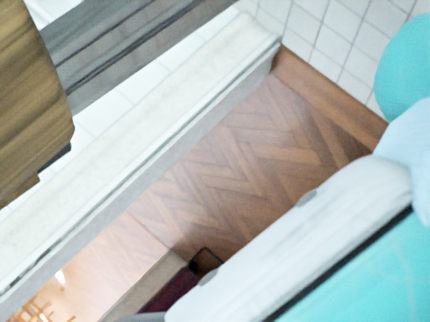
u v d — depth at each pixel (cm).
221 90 220.5
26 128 30.9
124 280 533.9
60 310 790.1
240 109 272.1
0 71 28.9
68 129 32.8
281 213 300.9
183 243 401.8
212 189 332.5
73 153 212.5
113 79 54.5
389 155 6.4
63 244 201.5
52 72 30.6
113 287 569.0
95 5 55.0
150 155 211.1
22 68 29.5
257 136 275.8
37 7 221.9
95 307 659.0
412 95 10.4
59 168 210.5
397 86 10.6
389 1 188.2
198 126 225.8
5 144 30.5
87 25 53.1
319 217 5.8
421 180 5.5
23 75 29.6
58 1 235.6
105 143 211.4
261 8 226.3
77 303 703.6
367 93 216.4
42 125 31.5
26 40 29.2
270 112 259.2
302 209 6.2
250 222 326.7
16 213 202.1
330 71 221.9
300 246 5.8
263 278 5.8
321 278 5.6
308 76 230.1
